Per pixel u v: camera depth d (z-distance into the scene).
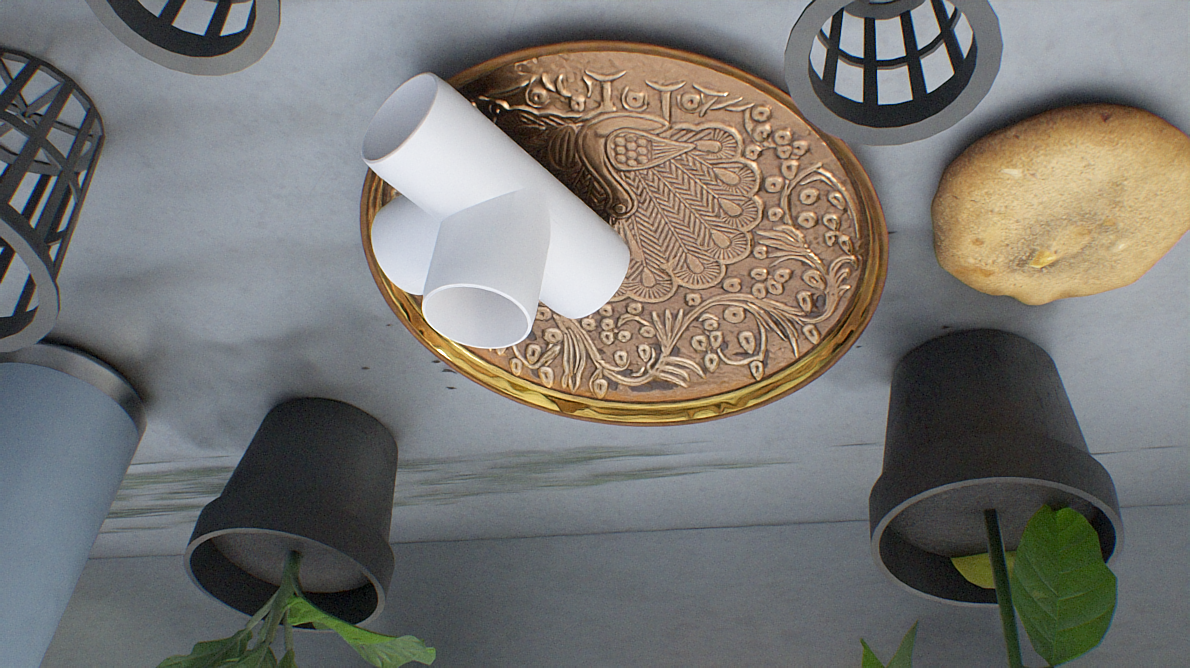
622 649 0.557
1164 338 0.455
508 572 0.604
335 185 0.442
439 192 0.375
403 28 0.386
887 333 0.470
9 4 0.396
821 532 0.572
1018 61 0.370
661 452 0.547
